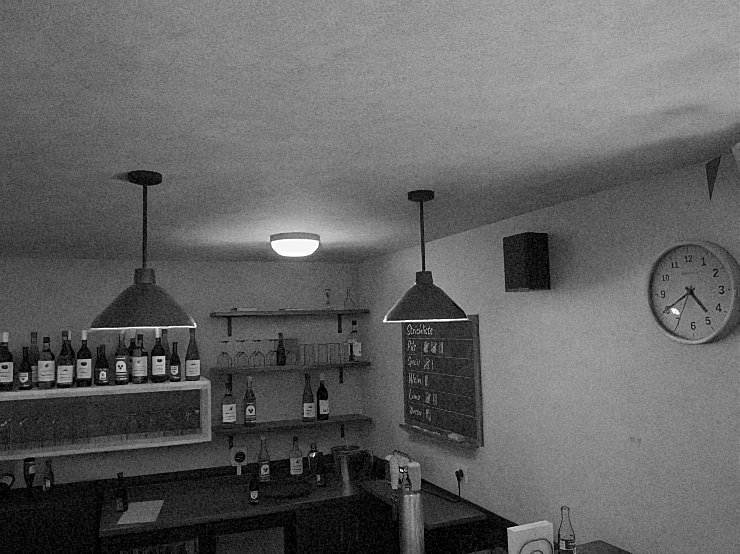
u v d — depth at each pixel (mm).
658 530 1775
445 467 2968
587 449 2058
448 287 2953
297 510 3225
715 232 1611
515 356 2446
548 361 2255
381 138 1374
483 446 2650
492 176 1763
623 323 1914
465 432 2776
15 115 1148
